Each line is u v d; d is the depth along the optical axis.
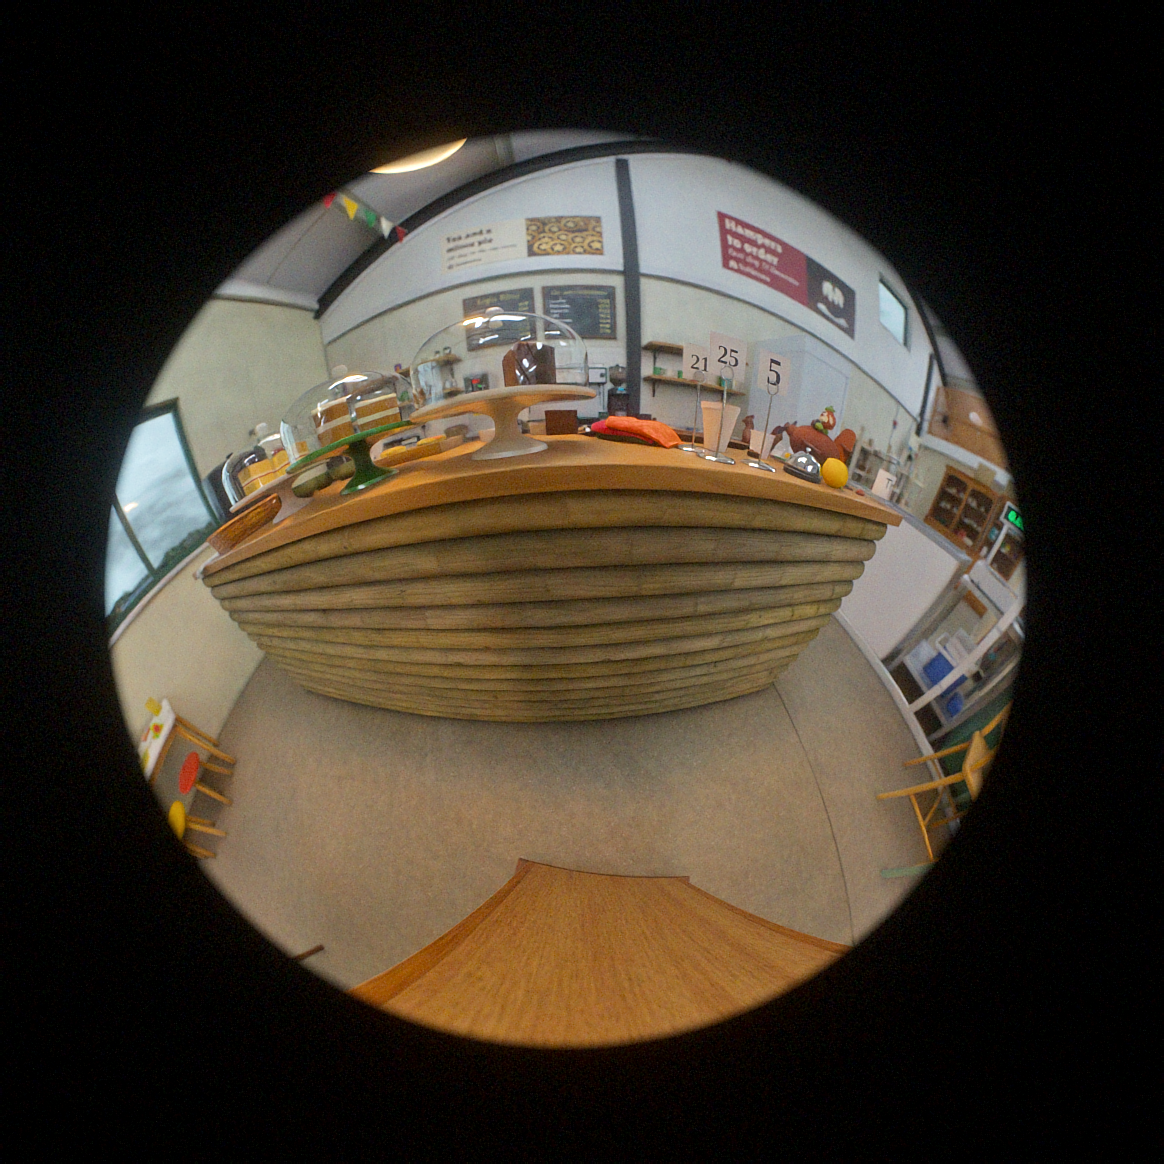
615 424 0.423
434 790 0.646
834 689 0.759
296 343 0.741
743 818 0.492
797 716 0.727
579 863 0.473
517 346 0.223
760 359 0.209
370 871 0.343
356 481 0.353
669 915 0.163
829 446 0.332
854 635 0.938
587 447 0.376
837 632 1.020
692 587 0.427
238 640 0.809
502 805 0.629
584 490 0.317
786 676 0.892
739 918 0.105
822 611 0.507
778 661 0.690
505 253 0.863
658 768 0.705
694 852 0.448
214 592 0.384
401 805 0.577
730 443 0.532
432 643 0.519
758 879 0.302
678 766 0.698
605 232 0.721
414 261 0.743
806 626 0.553
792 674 0.892
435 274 0.904
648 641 0.555
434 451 0.568
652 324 1.366
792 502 0.283
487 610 0.462
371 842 0.433
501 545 0.367
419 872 0.395
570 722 0.877
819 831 0.335
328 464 1.628
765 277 0.725
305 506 0.395
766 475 0.270
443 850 0.477
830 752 0.549
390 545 0.356
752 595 0.456
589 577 0.413
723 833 0.473
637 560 0.386
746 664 0.658
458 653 0.559
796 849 0.327
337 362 1.242
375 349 1.288
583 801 0.640
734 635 0.551
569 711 0.794
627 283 1.059
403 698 0.762
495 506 0.321
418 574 0.392
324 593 0.420
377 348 1.287
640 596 0.463
